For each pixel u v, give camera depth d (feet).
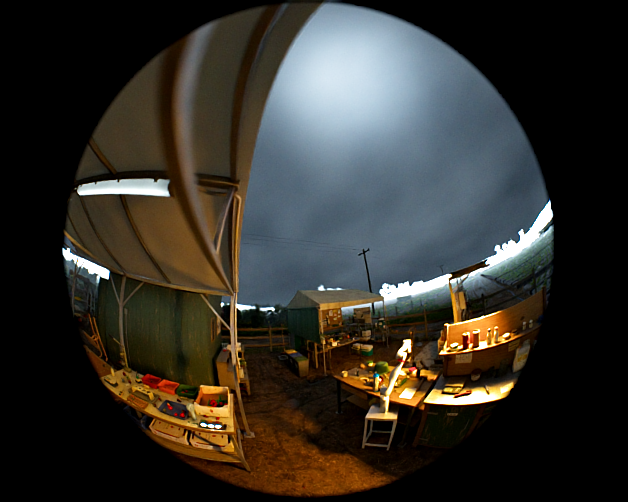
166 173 1.329
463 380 1.311
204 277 4.077
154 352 3.909
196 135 0.999
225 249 3.247
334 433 2.774
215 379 6.032
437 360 5.800
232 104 0.751
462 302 5.662
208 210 2.280
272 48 0.296
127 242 1.969
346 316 52.134
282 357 14.604
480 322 1.937
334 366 11.272
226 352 8.170
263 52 0.318
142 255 2.535
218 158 1.460
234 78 0.491
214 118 0.853
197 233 0.817
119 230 1.565
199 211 0.694
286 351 12.744
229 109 0.800
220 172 1.740
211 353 6.675
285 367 11.589
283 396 6.324
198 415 1.353
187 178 0.437
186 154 0.354
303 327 14.217
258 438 2.234
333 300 13.924
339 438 2.389
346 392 6.396
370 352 12.612
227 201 1.736
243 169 1.756
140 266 2.869
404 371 4.143
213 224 2.572
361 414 3.848
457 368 1.992
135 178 0.938
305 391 7.043
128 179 0.851
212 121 0.879
